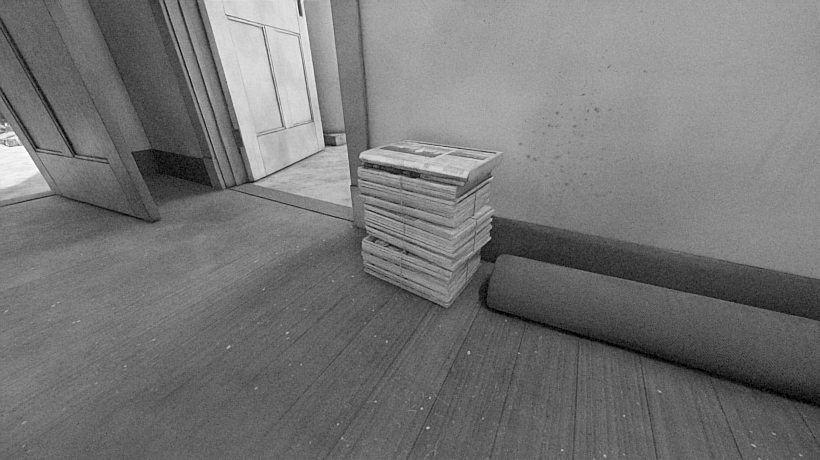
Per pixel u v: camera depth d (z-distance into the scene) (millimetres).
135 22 1323
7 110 1266
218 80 1393
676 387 515
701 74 513
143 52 1394
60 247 1009
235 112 1450
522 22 610
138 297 762
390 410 489
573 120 637
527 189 749
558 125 655
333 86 2421
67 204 1380
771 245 560
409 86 793
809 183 502
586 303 581
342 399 507
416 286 737
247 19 1476
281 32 1756
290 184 1591
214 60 1349
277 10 1689
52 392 528
